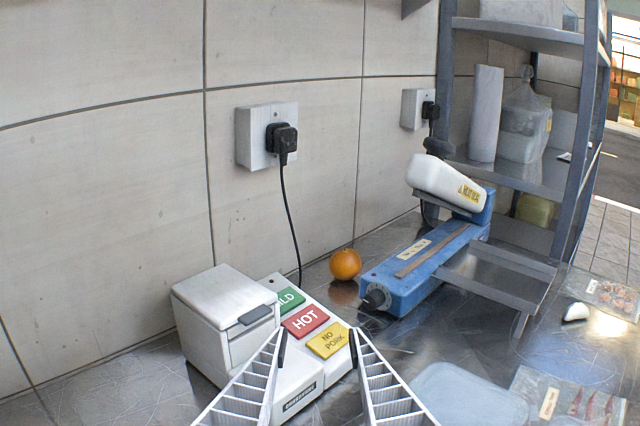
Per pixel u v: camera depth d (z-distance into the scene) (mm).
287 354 414
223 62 468
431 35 806
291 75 555
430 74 841
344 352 445
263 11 487
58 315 379
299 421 381
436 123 884
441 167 524
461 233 705
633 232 2779
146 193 439
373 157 757
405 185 877
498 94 829
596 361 428
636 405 334
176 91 433
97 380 398
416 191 537
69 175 362
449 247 655
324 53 590
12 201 317
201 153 483
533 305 467
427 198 558
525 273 565
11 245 324
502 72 815
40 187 339
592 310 539
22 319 343
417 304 582
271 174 579
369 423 119
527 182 769
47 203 349
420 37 775
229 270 456
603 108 1258
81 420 335
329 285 633
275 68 530
